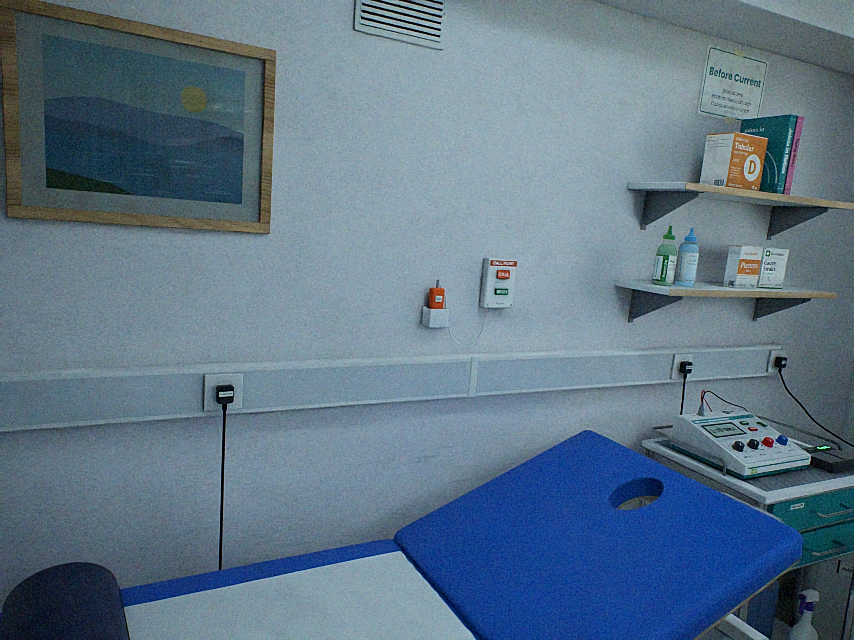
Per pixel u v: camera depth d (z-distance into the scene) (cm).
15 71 121.5
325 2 146.7
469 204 173.8
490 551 154.0
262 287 151.7
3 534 136.1
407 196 164.9
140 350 141.7
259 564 152.1
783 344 250.3
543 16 174.0
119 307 138.2
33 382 129.3
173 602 135.3
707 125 210.0
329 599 140.2
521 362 186.2
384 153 159.8
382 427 173.8
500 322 185.8
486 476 193.7
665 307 216.5
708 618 127.3
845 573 239.2
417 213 167.1
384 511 179.0
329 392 159.6
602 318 204.1
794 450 196.5
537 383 190.5
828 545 194.1
